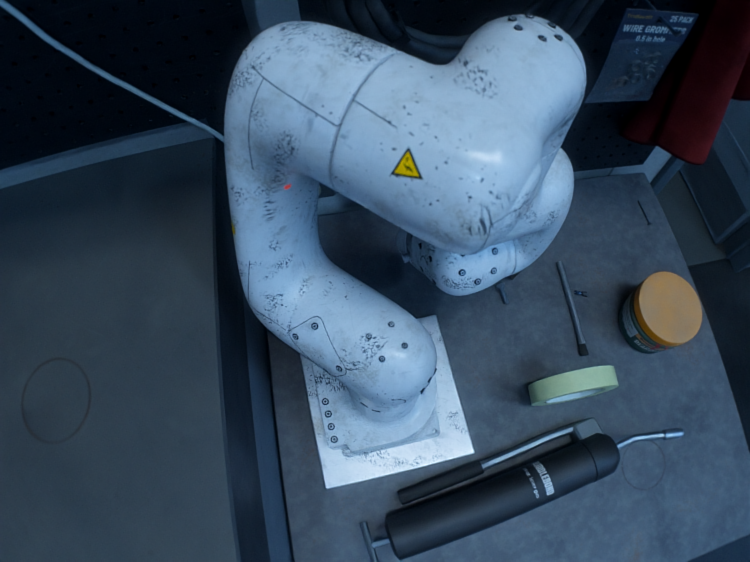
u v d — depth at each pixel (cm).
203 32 40.3
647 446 58.2
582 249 70.9
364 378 35.2
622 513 54.7
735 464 56.0
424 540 50.0
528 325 66.1
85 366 42.2
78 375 41.8
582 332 65.4
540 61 20.8
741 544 123.6
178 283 45.6
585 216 73.3
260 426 54.0
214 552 35.4
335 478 56.6
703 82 45.7
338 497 57.1
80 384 41.4
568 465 52.8
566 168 34.6
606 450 53.0
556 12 35.0
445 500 52.9
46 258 47.2
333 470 57.0
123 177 51.3
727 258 167.9
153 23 38.4
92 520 36.2
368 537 52.5
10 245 48.1
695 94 47.5
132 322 44.0
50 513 36.2
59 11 33.8
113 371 42.0
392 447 57.7
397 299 68.1
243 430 45.7
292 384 63.3
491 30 22.4
